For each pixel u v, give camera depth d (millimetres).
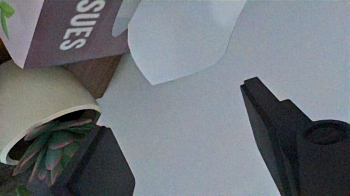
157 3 124
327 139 60
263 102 80
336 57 175
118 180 104
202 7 109
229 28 108
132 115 365
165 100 308
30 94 186
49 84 194
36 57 126
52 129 203
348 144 56
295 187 68
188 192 332
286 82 203
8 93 186
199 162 300
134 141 382
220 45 117
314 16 177
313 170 53
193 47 129
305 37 184
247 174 258
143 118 349
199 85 265
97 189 87
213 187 297
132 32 138
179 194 346
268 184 244
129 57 329
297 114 83
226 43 114
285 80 203
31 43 117
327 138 61
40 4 103
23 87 188
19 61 127
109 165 100
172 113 306
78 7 112
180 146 315
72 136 194
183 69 139
